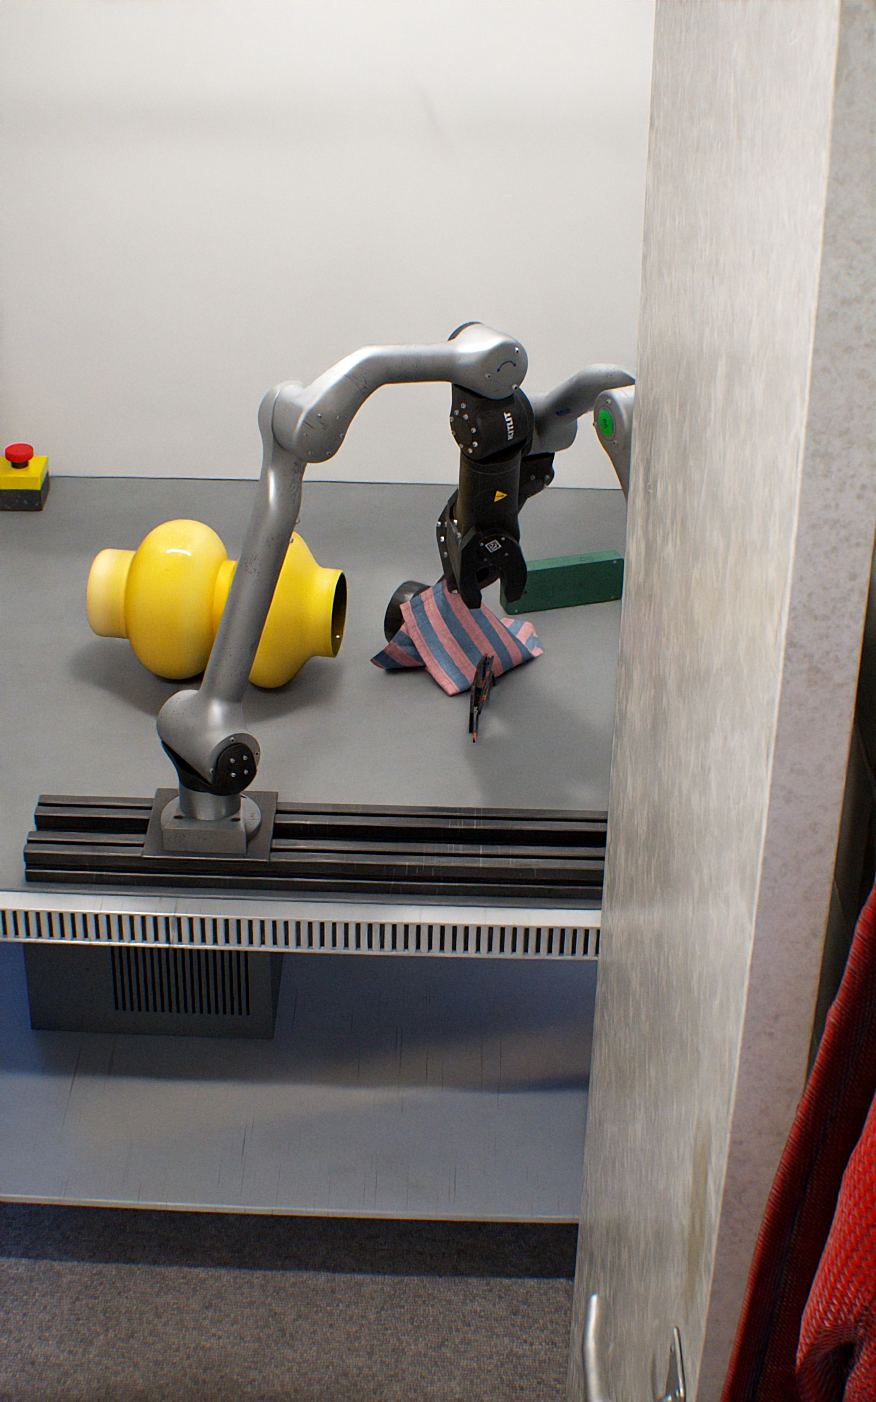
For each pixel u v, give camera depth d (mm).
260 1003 3050
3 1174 2836
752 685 1265
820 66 1050
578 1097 2993
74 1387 2839
